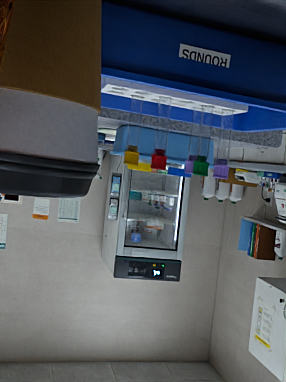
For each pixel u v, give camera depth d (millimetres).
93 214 3978
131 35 274
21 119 149
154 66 278
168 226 3796
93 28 167
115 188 3401
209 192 3879
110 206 3402
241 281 3961
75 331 4012
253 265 3785
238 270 4031
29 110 150
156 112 450
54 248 3891
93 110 172
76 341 4022
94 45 168
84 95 163
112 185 3394
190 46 283
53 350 3962
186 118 459
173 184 3762
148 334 4243
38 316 3895
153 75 278
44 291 3894
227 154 3222
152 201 3892
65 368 3885
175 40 282
